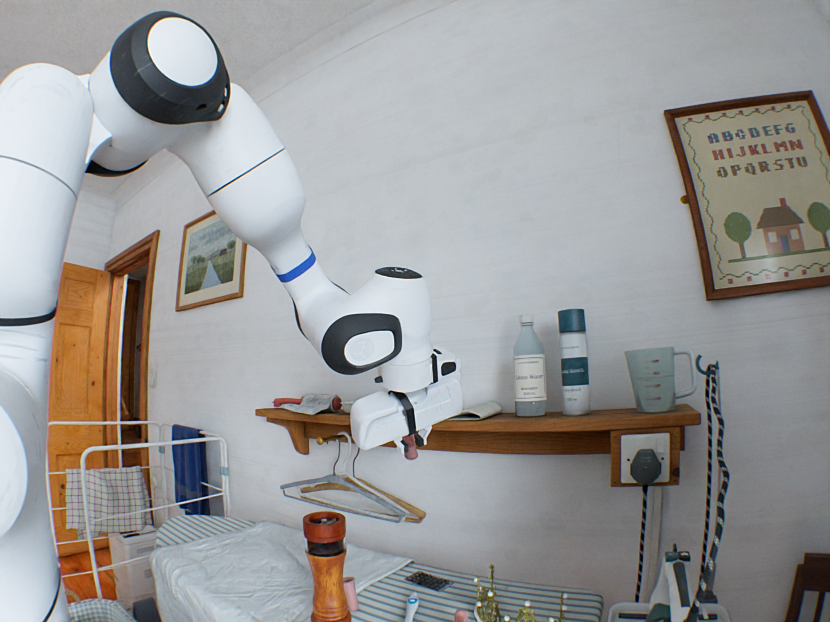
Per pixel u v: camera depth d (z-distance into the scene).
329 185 1.307
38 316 0.222
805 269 0.587
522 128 0.974
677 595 0.330
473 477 0.920
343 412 1.038
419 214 1.103
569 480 0.803
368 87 1.290
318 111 1.409
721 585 0.580
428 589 0.644
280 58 1.489
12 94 0.183
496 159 1.003
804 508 0.522
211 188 0.390
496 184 0.994
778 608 0.495
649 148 0.798
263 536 0.877
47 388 0.254
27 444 0.152
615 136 0.844
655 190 0.785
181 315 1.726
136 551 1.400
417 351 0.579
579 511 0.779
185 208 1.868
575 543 0.768
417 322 0.560
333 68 1.412
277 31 1.337
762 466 0.592
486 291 0.972
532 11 0.996
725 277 0.683
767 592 0.520
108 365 2.372
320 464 1.167
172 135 0.315
